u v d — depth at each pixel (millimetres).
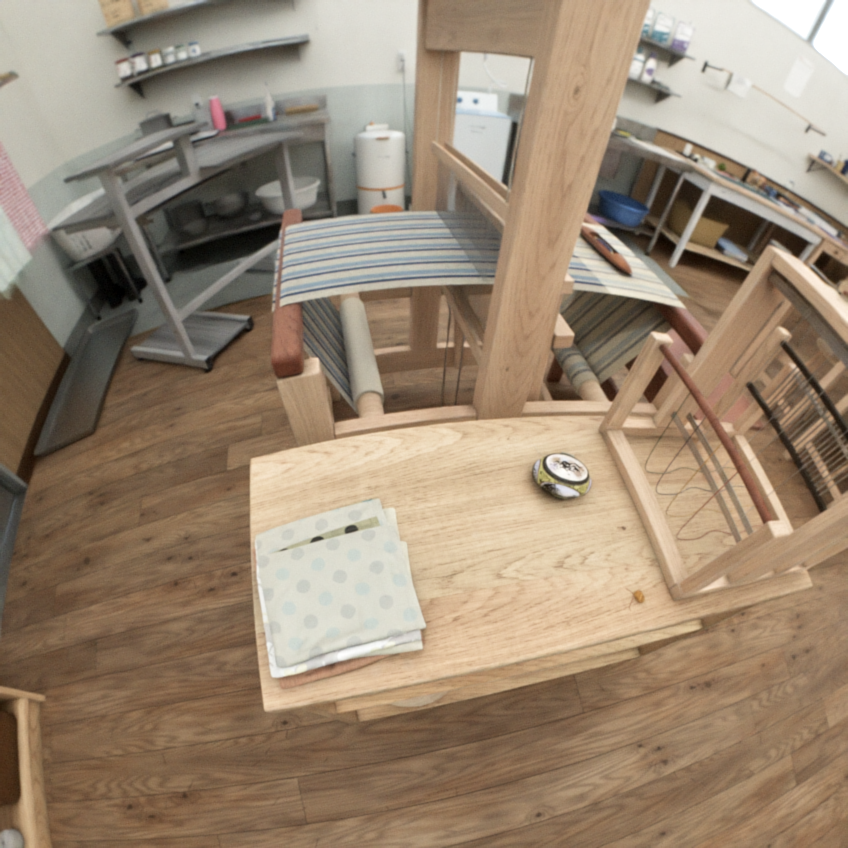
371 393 781
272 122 1040
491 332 538
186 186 793
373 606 442
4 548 1145
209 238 1529
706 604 490
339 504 493
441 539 488
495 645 456
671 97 1086
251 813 992
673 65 848
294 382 541
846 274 2054
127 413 1354
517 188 313
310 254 582
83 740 994
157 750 1013
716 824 1044
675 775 1084
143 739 1017
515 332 530
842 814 1056
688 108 1133
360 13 667
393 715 1093
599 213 1908
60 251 1126
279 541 466
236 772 1019
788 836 1033
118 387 1403
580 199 314
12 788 797
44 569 1137
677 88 1011
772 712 1156
